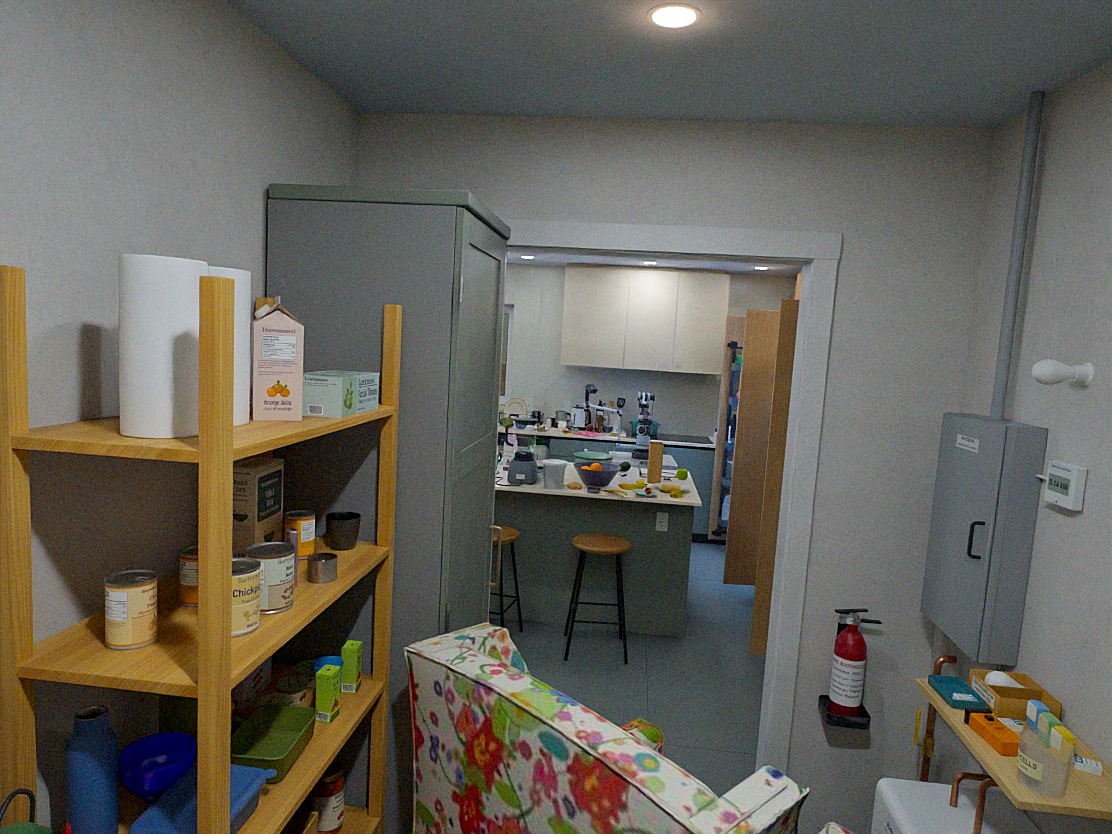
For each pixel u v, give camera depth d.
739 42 1.672
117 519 1.382
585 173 2.320
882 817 1.791
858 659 2.263
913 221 2.225
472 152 2.354
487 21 1.639
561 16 1.591
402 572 1.884
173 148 1.469
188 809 1.241
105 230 1.299
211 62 1.575
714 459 6.301
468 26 1.671
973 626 1.874
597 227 2.315
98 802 1.208
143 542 1.462
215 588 1.059
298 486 1.891
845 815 2.442
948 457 2.089
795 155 2.243
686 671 3.978
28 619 1.128
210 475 1.042
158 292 1.091
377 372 1.835
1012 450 1.797
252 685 1.729
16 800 1.136
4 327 1.054
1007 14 1.464
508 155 2.342
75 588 1.288
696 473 6.477
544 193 2.341
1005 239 2.062
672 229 2.290
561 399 7.178
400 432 1.845
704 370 6.638
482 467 2.243
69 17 1.187
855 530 2.341
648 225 2.297
